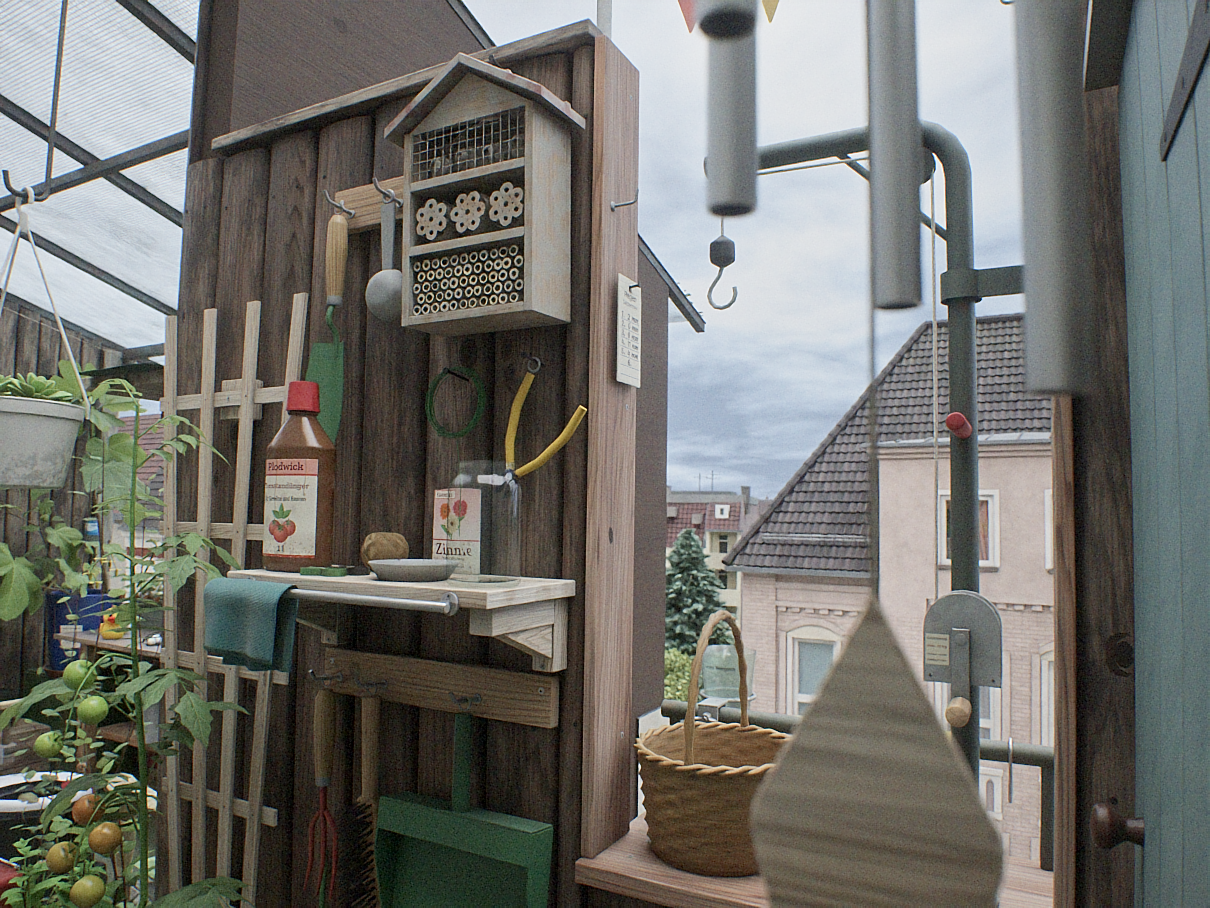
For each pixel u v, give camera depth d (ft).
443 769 3.374
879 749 0.494
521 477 3.283
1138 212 1.932
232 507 4.115
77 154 8.806
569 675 3.120
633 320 3.321
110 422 12.445
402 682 3.426
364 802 3.356
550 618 3.019
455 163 3.329
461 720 3.127
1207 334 1.217
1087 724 2.324
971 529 2.745
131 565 3.495
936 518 2.737
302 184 4.035
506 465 3.206
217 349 4.255
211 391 4.023
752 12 0.470
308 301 4.004
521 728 3.210
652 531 9.265
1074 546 2.349
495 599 2.662
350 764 3.687
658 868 2.948
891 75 0.614
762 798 0.526
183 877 4.150
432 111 3.245
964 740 2.704
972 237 2.823
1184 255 1.370
